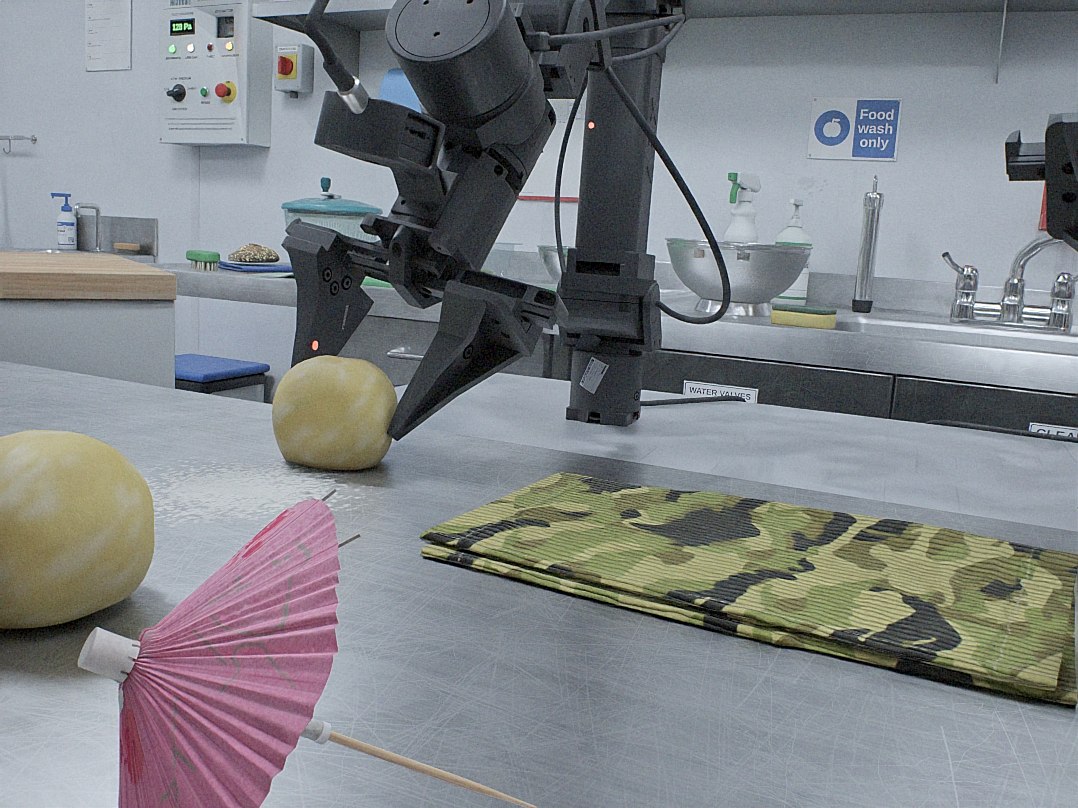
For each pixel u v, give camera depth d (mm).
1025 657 273
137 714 150
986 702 259
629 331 769
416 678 255
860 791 212
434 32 452
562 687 255
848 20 2122
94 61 3076
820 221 2209
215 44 2724
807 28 2161
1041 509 605
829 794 211
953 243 2096
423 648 274
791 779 216
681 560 343
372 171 2695
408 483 449
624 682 260
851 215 2178
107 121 3093
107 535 269
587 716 240
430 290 497
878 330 1962
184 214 3006
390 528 381
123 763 153
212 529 366
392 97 2426
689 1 742
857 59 2126
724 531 381
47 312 1344
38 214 3288
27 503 256
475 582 328
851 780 217
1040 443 831
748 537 374
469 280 493
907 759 227
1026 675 261
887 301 2145
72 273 1341
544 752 222
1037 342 1840
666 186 2349
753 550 359
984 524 436
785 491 475
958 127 2059
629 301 788
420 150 443
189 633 153
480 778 210
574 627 295
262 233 2887
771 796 209
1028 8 1942
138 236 3083
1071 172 397
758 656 281
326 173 2760
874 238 2048
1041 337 1836
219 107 2748
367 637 279
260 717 137
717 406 922
